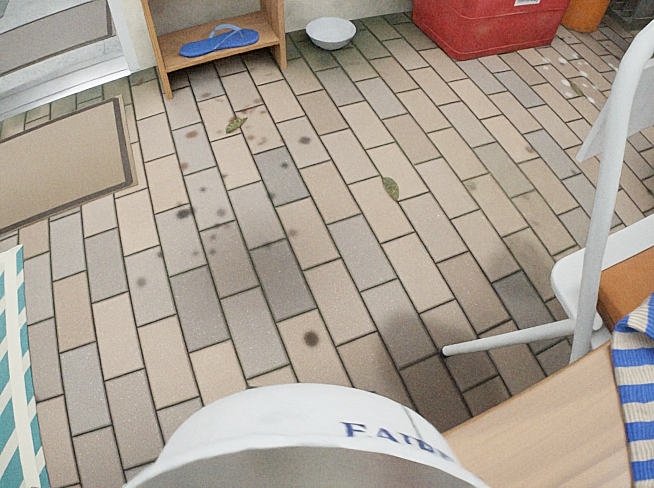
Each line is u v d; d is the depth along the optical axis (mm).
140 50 1463
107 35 1667
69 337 975
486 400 919
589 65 1624
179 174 1247
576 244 1140
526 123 1396
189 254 1105
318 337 996
